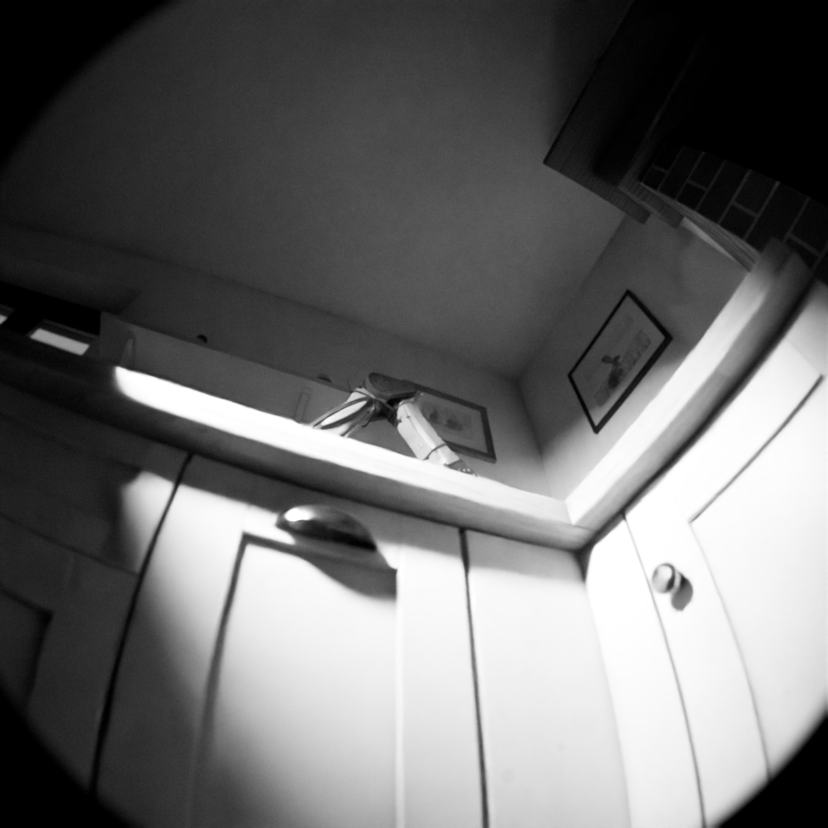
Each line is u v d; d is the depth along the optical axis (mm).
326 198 1574
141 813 173
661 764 299
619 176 822
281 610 355
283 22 1087
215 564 350
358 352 1775
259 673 306
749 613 297
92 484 348
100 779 175
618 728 373
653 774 300
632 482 468
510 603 453
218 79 1209
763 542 310
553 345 1930
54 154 1247
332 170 1502
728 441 375
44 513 295
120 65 1063
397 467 469
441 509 486
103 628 262
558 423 1726
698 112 687
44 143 1193
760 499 327
